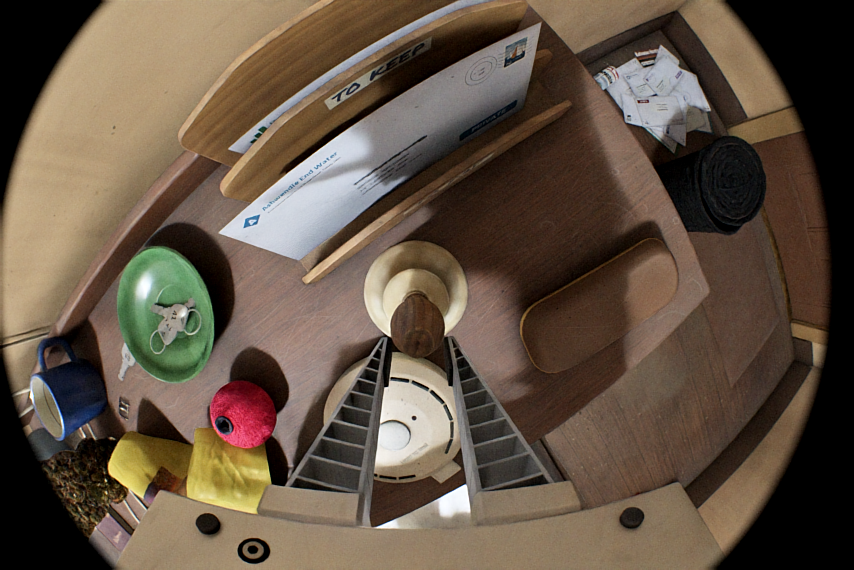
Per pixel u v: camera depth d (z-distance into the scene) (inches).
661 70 39.05
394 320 6.63
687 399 44.09
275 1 7.97
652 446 44.76
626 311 10.54
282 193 7.72
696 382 43.85
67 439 13.08
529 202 11.85
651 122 40.14
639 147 11.60
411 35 7.28
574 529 2.46
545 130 11.63
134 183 10.89
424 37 7.45
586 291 10.62
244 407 10.52
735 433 44.79
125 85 6.67
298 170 7.37
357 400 5.52
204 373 12.49
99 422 12.89
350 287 12.15
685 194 30.75
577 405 12.44
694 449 44.93
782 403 39.64
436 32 7.49
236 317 12.28
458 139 10.60
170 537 2.15
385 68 7.95
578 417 44.27
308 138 9.12
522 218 11.90
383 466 11.12
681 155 41.05
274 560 2.21
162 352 11.74
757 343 43.04
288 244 10.11
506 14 8.20
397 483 12.76
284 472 12.80
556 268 12.03
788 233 37.01
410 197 9.56
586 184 11.77
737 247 41.75
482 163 10.81
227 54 8.87
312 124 8.50
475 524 3.16
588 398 12.41
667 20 34.86
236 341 12.35
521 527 2.59
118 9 4.30
